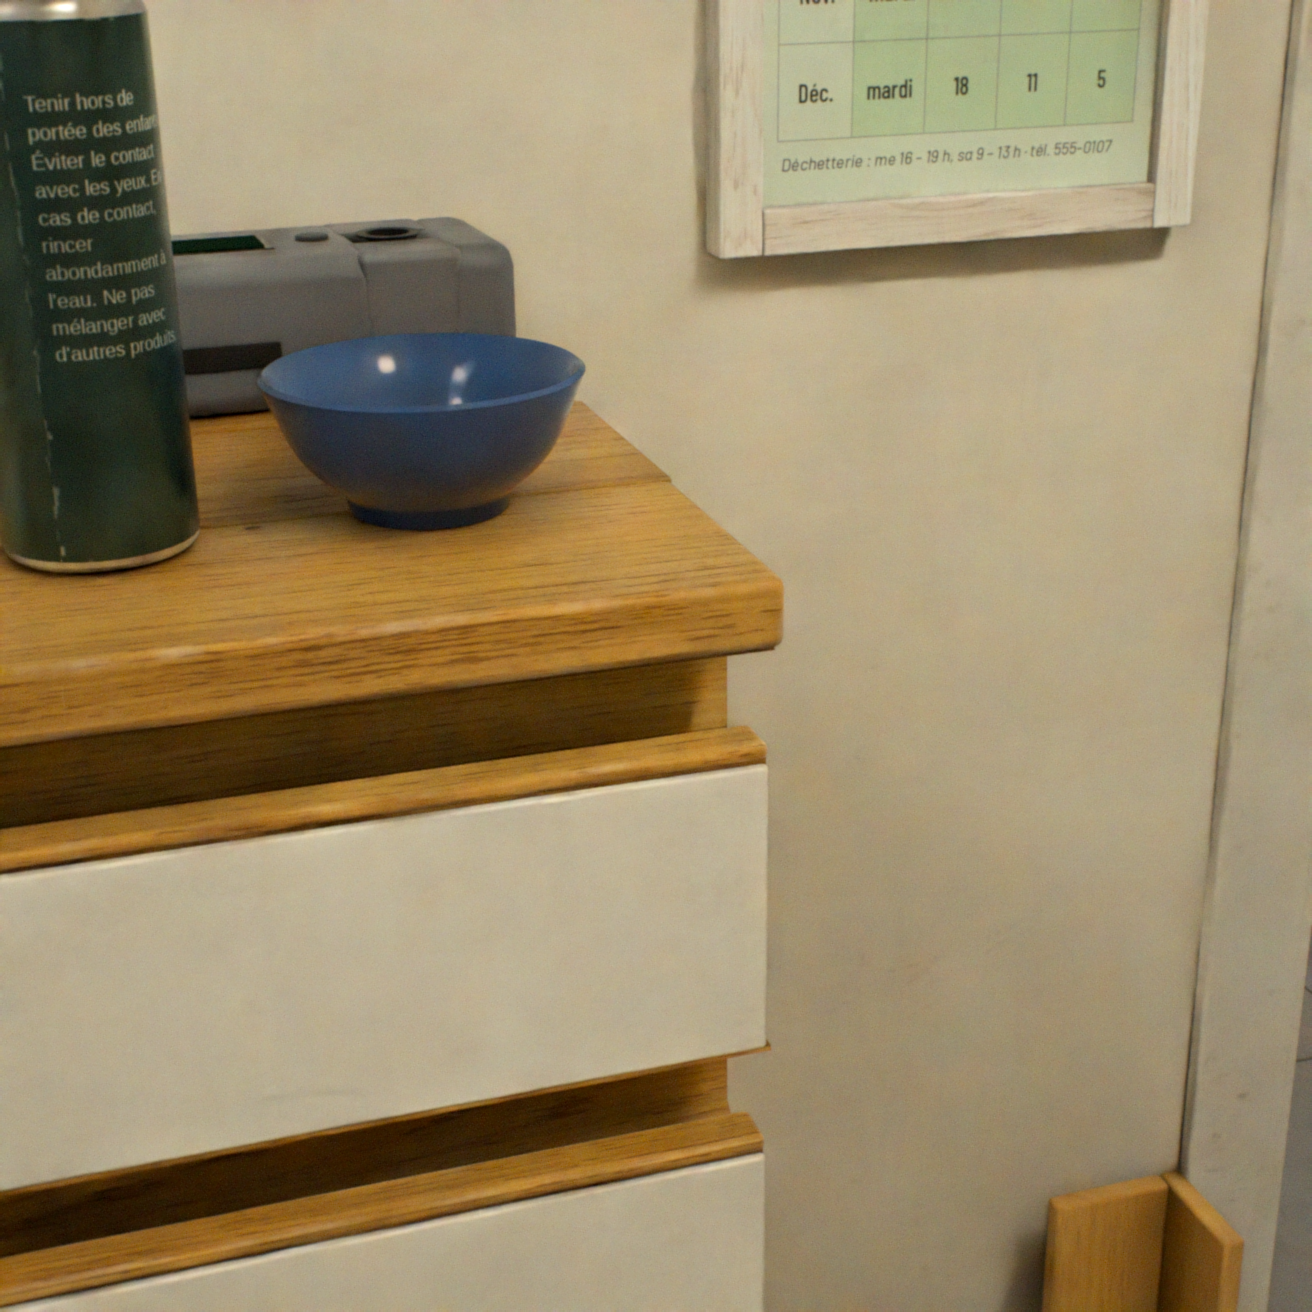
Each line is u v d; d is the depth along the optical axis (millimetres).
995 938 1189
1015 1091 1235
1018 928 1192
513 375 727
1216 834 1202
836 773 1116
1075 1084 1247
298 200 920
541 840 645
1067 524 1105
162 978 621
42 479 627
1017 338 1057
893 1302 1264
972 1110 1229
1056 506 1099
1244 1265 1329
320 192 922
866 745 1115
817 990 1163
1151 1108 1273
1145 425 1099
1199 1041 1252
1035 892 1186
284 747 656
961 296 1038
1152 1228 1240
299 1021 641
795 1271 1231
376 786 631
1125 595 1133
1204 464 1119
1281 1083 1282
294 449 675
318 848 622
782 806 1112
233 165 906
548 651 617
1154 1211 1236
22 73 582
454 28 915
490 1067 669
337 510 704
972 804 1151
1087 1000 1227
